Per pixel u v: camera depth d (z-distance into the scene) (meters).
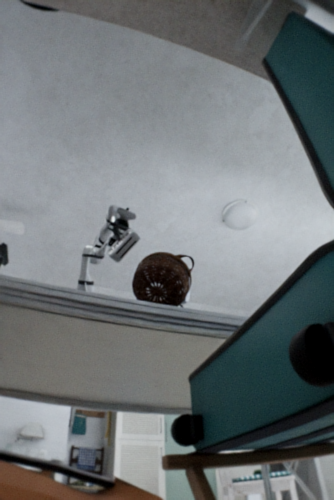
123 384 1.115
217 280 3.372
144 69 1.731
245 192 2.479
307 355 0.204
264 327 0.336
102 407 1.310
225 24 0.488
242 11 0.471
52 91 1.791
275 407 0.280
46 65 1.662
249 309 3.877
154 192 2.452
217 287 3.473
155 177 2.344
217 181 2.391
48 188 2.366
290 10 0.466
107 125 2.002
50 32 1.520
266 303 0.341
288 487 1.448
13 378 1.085
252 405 0.319
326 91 0.296
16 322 0.742
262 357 0.325
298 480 3.064
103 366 0.969
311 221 2.745
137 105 1.907
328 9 0.383
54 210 2.541
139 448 2.816
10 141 2.028
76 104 1.872
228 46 0.519
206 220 2.700
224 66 1.729
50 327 0.762
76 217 2.613
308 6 0.438
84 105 1.882
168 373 1.031
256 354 0.338
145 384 1.119
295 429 0.336
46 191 2.387
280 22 0.483
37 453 2.461
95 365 0.962
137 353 0.891
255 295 3.636
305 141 0.322
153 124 2.015
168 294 0.830
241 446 0.426
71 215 2.593
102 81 1.772
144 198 2.493
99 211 2.575
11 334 0.795
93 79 1.757
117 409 1.327
